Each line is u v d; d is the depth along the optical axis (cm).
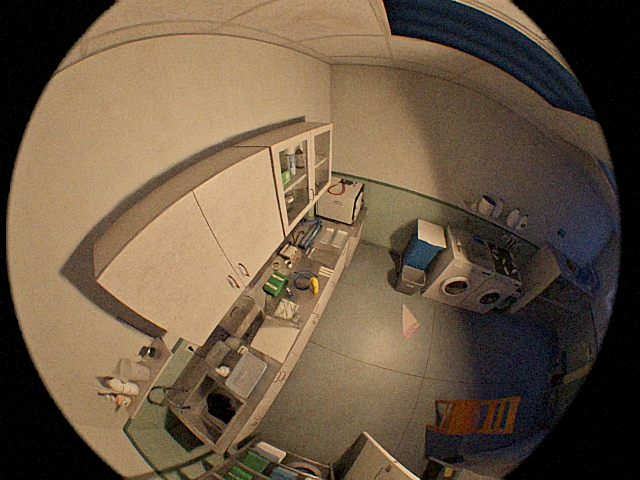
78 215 20.8
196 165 64.7
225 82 59.1
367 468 44.5
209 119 63.6
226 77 57.7
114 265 25.1
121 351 37.3
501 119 81.0
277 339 114.7
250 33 44.4
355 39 59.4
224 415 74.4
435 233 196.1
